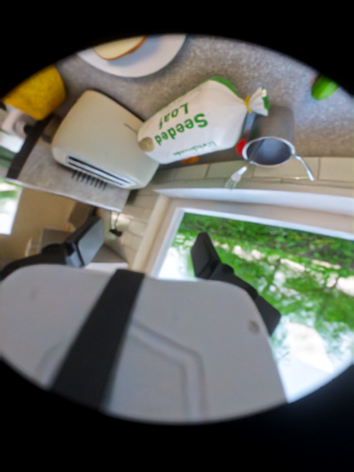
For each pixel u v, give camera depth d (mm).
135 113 260
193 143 201
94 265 445
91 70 145
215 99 128
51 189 336
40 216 1717
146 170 333
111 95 208
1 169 1175
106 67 132
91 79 165
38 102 159
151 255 589
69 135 196
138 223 584
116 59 120
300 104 139
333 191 185
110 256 574
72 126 193
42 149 282
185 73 143
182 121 164
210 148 206
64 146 201
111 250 673
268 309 65
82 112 192
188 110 148
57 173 333
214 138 175
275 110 156
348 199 171
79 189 396
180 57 116
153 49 103
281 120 151
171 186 463
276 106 156
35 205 1628
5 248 1427
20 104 148
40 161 290
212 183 358
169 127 185
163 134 202
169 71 143
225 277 73
